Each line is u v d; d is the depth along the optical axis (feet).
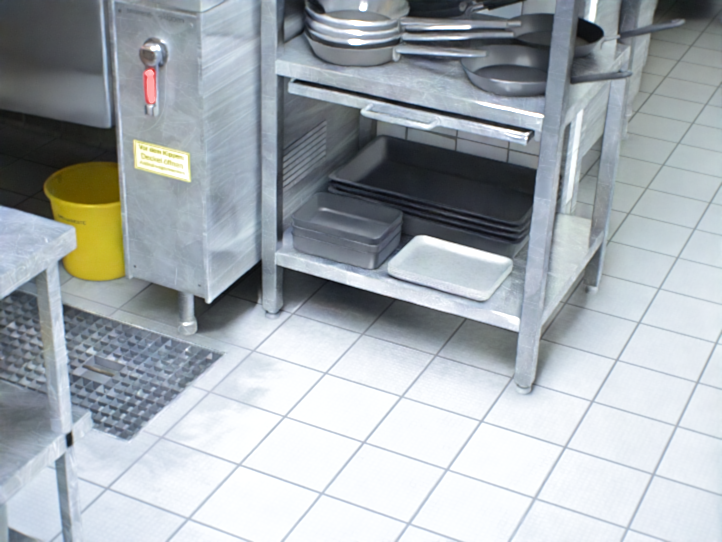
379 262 10.299
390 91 9.373
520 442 9.486
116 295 11.099
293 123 10.595
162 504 8.746
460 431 9.577
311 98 10.783
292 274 11.518
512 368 10.331
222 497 8.831
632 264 11.895
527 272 9.514
